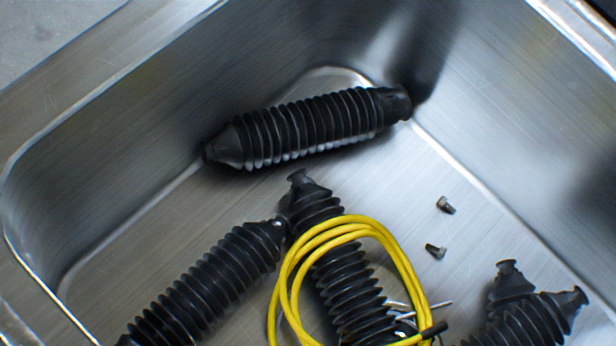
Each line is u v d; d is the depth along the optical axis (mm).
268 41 641
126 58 500
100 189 588
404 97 727
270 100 740
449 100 713
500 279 681
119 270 651
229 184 701
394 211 721
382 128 722
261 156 679
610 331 713
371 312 628
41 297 428
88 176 557
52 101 478
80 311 630
